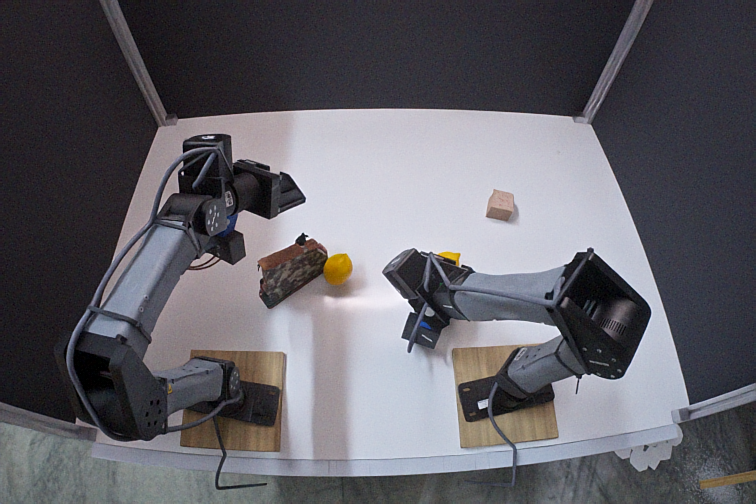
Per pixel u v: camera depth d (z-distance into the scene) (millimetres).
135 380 351
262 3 845
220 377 602
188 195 499
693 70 687
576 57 971
